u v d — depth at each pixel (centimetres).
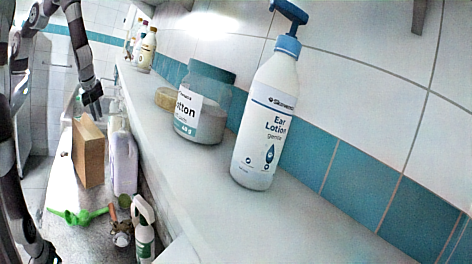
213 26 47.4
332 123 27.3
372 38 23.6
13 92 16.4
